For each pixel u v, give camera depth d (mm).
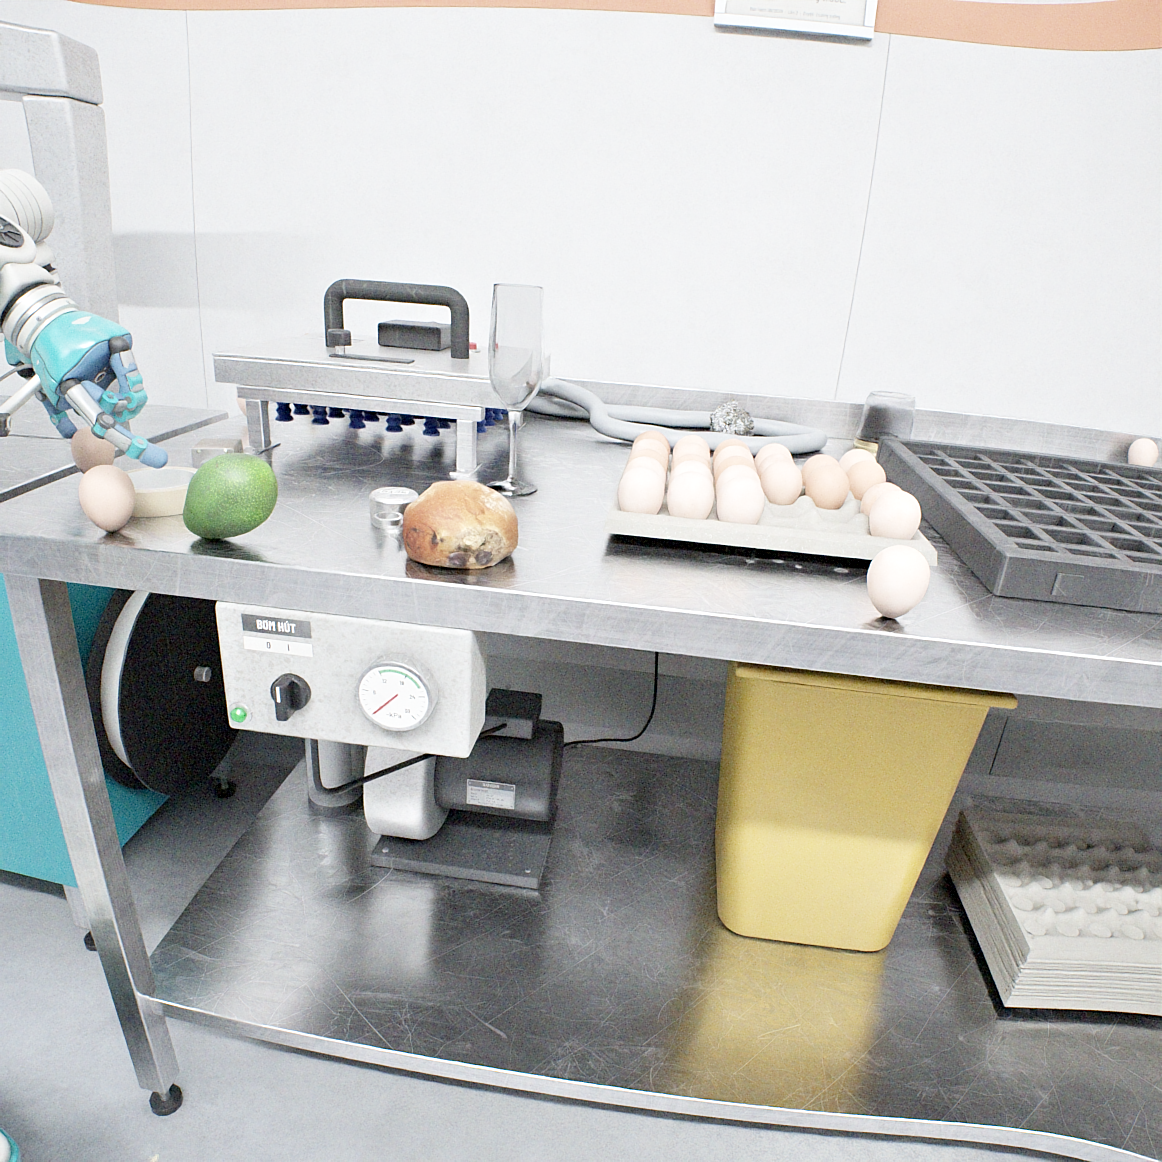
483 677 722
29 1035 1117
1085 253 1244
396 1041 948
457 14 1232
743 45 1202
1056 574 681
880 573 613
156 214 1406
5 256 597
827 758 993
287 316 1448
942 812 1017
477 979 1043
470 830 1281
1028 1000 1015
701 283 1341
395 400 945
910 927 1173
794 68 1205
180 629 1261
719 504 767
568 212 1326
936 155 1224
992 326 1308
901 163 1236
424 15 1238
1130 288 1253
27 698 1063
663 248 1329
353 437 1092
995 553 701
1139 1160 858
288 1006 979
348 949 1072
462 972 1052
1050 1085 922
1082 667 600
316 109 1311
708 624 626
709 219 1304
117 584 680
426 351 1097
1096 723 1544
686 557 737
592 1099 922
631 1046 965
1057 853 1175
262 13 1260
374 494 750
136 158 1372
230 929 1085
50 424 1273
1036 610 673
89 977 1224
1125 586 677
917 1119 881
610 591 648
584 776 1467
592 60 1237
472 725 699
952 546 810
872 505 791
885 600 616
